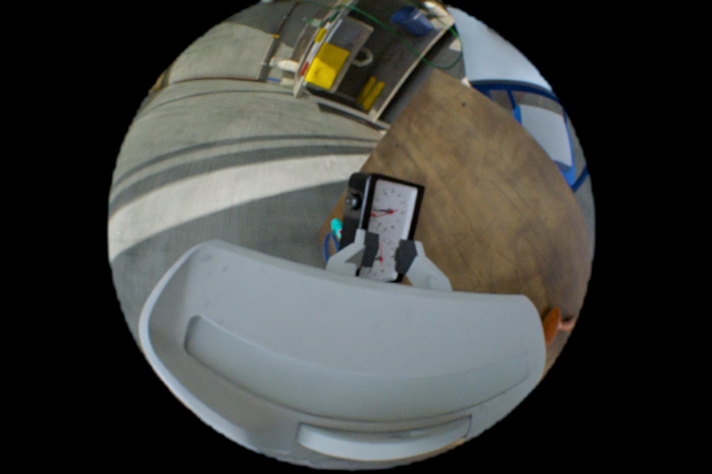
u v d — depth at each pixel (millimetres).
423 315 56
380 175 185
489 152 142
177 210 333
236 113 682
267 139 679
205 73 704
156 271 230
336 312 54
